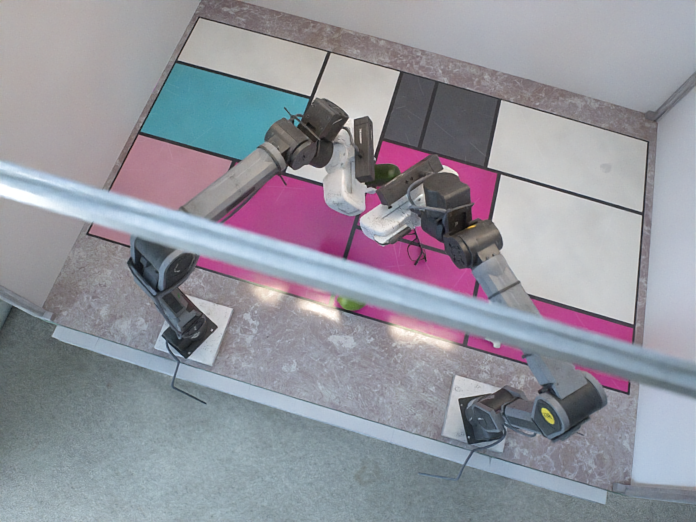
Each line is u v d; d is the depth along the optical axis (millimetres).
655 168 1413
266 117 1391
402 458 1778
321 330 1200
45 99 988
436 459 1784
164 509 1676
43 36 931
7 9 831
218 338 1164
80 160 1162
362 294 345
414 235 1297
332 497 1722
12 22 850
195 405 1796
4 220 973
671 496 957
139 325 1177
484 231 793
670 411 1063
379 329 1209
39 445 1718
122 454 1726
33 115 968
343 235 1285
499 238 798
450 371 1186
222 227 353
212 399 1807
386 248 1280
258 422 1790
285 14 1522
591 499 1110
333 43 1495
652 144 1444
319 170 1344
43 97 980
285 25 1507
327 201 983
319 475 1743
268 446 1765
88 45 1068
